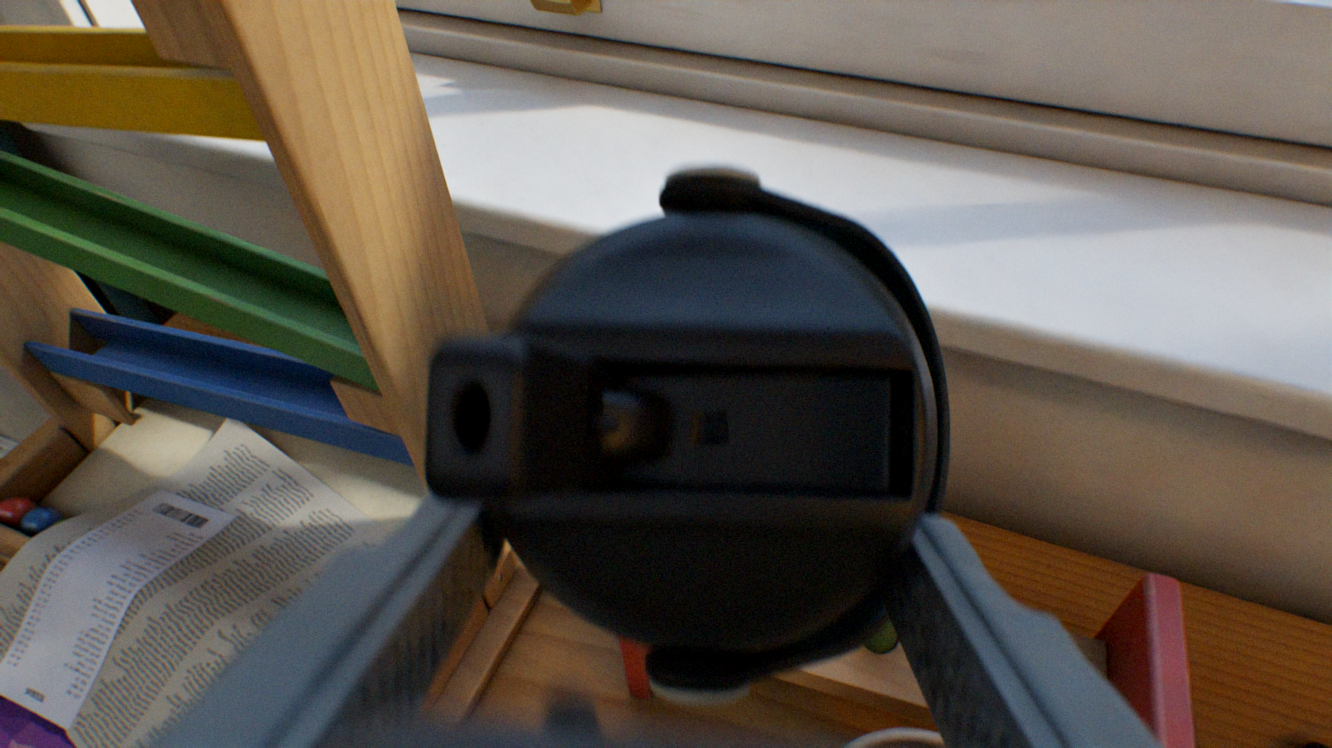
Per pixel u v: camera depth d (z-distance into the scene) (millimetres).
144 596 481
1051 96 489
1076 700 87
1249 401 370
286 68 253
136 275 400
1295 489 467
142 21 268
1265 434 449
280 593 488
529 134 531
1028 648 97
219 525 533
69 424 577
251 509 545
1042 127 485
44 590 493
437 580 105
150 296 410
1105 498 531
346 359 378
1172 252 426
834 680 409
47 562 500
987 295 408
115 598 482
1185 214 449
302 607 92
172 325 719
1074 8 451
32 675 479
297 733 73
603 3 559
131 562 499
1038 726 84
